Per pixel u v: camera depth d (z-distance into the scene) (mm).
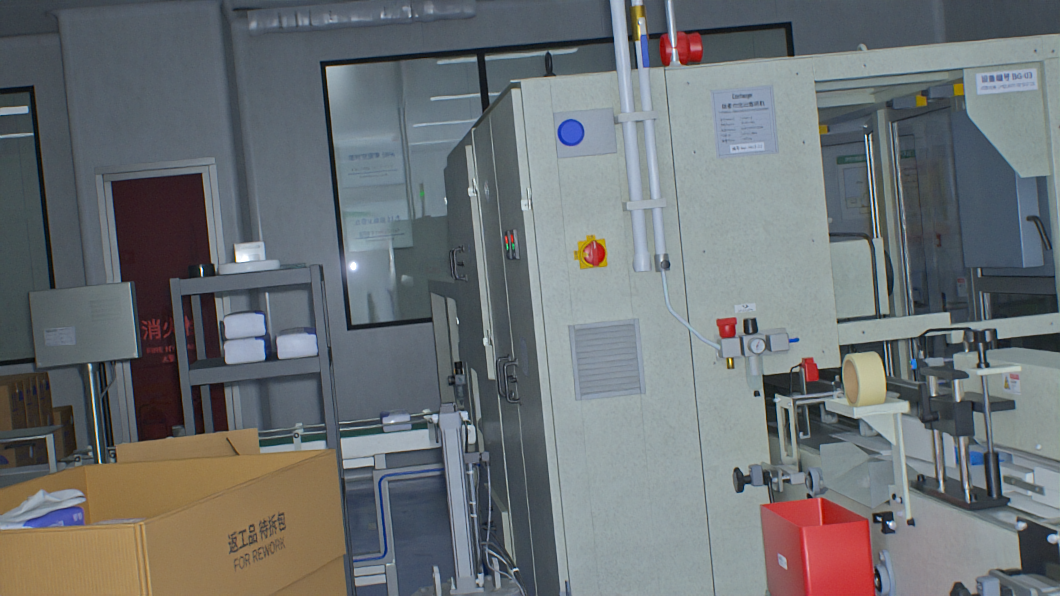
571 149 3652
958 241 10509
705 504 3707
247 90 10001
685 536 3703
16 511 2714
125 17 9111
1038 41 3775
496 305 4607
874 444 3458
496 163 4182
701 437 3703
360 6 9747
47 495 2790
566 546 3673
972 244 4231
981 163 4118
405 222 12404
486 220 4654
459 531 3055
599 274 3670
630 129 3606
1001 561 2472
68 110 9097
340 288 10080
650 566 3695
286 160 10034
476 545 3084
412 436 5649
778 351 3711
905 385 3559
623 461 3684
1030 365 2606
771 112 3706
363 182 12364
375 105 12384
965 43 3753
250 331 4009
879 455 3321
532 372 3817
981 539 2545
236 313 4034
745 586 3720
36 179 12117
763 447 3719
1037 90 3799
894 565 2990
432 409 10160
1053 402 2532
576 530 3675
